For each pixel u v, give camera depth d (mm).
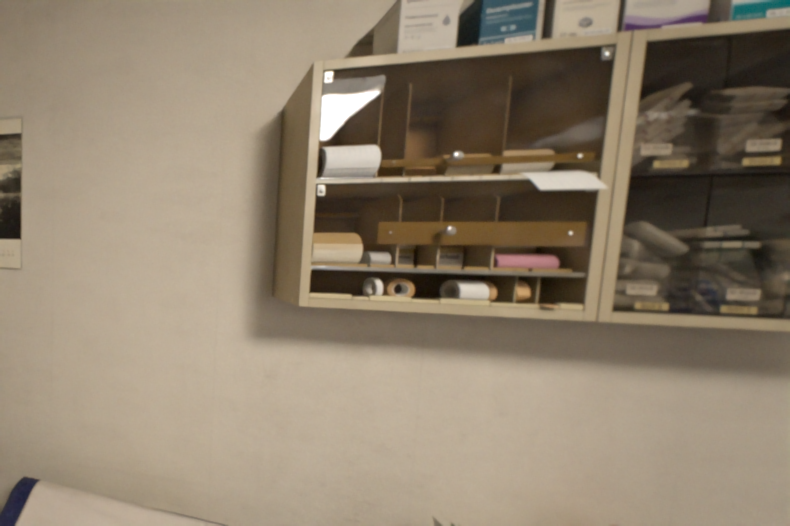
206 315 814
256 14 749
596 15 503
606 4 500
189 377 833
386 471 748
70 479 924
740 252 481
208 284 809
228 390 814
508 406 690
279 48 743
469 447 710
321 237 617
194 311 820
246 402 806
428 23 549
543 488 685
